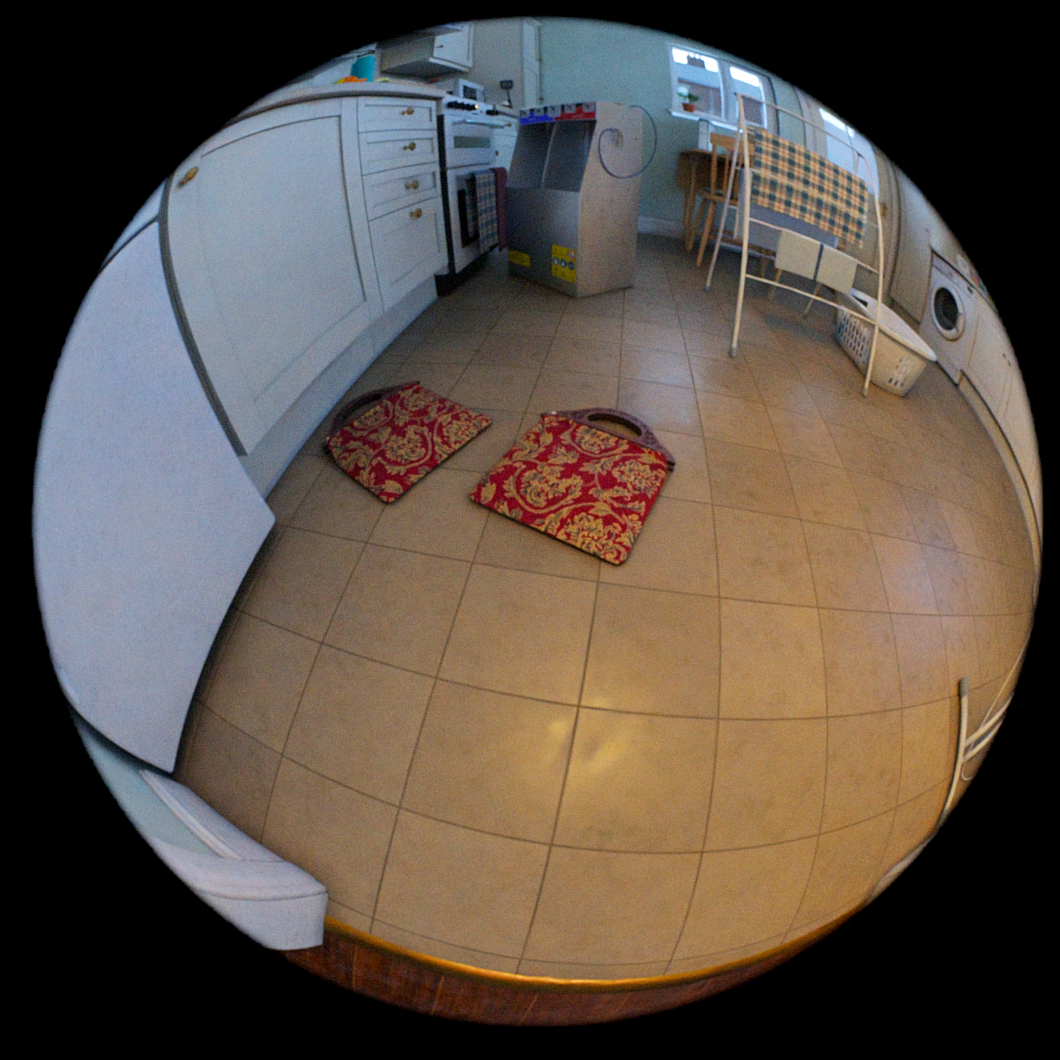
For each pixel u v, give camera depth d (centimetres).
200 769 39.9
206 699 48.4
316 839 37.4
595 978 24.1
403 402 92.2
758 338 123.5
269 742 45.9
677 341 116.3
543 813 42.7
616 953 27.5
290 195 49.8
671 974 22.4
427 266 116.6
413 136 77.0
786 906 27.1
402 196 88.5
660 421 89.6
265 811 38.5
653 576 64.7
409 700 52.4
